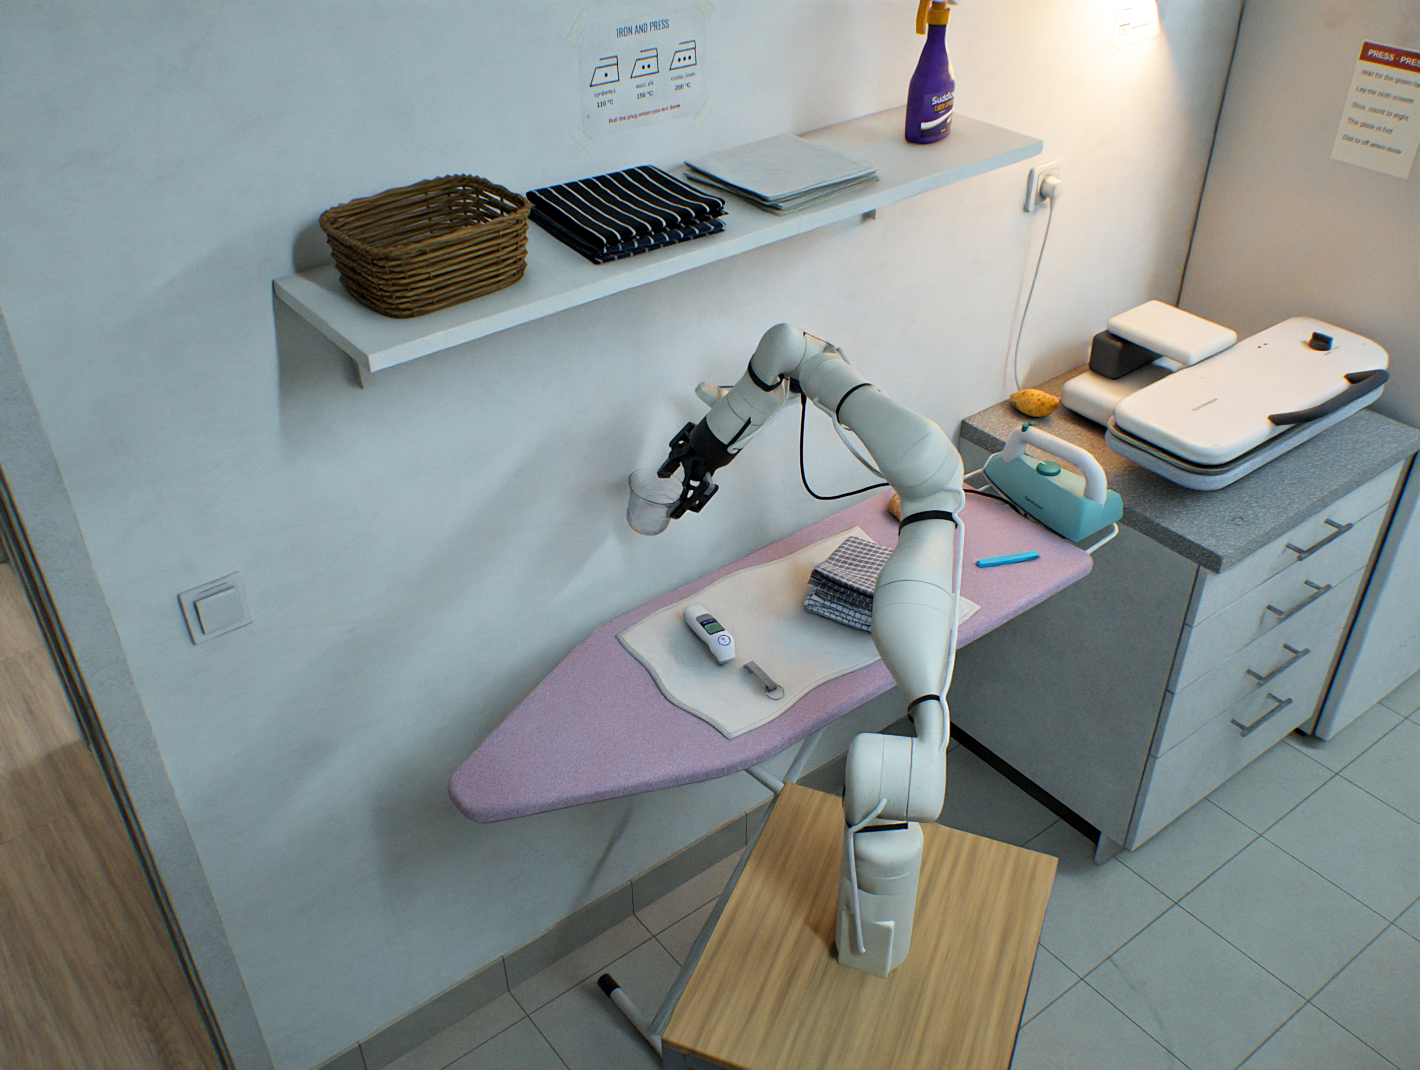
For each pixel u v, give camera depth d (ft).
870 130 6.488
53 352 4.760
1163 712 8.024
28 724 10.412
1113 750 8.502
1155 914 8.737
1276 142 8.401
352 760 6.610
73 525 5.076
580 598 7.080
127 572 5.354
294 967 7.060
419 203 5.185
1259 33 8.223
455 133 5.333
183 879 6.246
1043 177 7.776
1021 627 8.770
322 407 5.551
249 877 6.554
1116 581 7.923
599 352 6.348
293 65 4.805
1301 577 8.285
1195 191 8.930
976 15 6.848
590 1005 8.232
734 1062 4.823
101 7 4.332
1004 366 8.511
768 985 5.090
